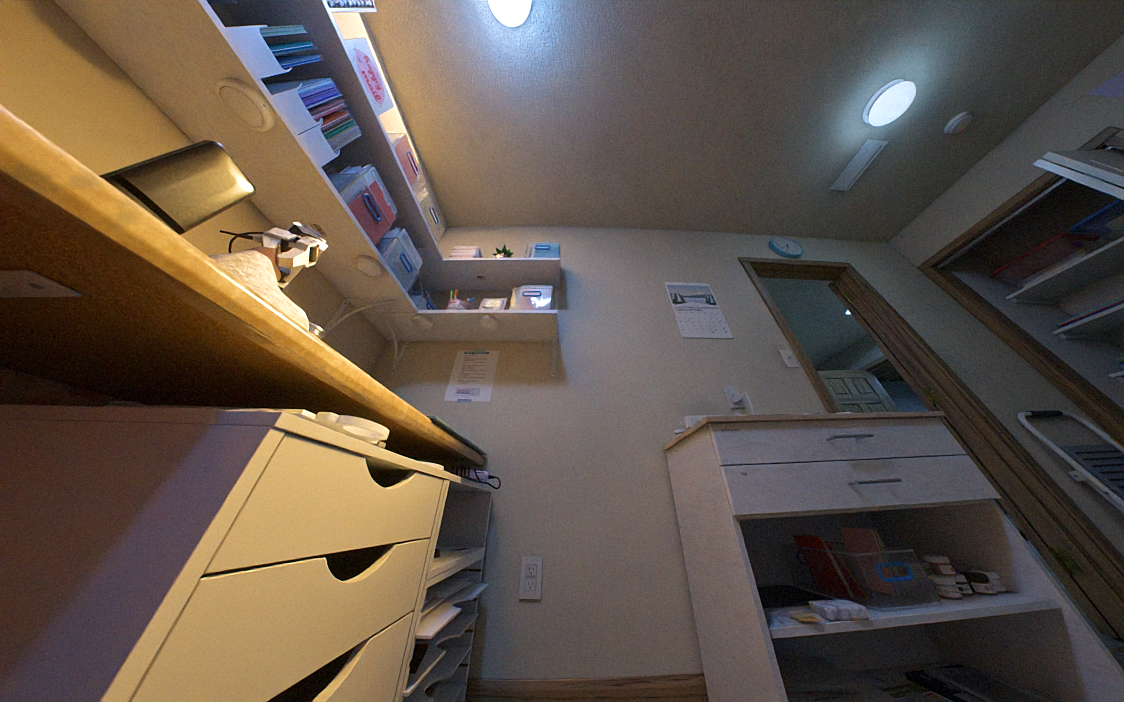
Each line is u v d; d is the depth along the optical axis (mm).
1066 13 959
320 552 254
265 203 685
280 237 385
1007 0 945
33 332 269
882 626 466
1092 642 435
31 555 153
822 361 3696
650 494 918
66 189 136
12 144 120
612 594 753
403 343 1282
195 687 156
